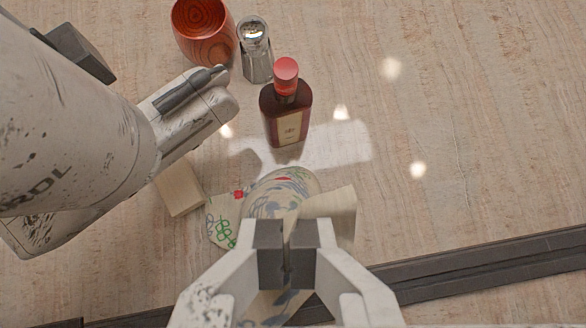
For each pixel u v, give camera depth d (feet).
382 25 1.440
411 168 1.289
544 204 1.262
